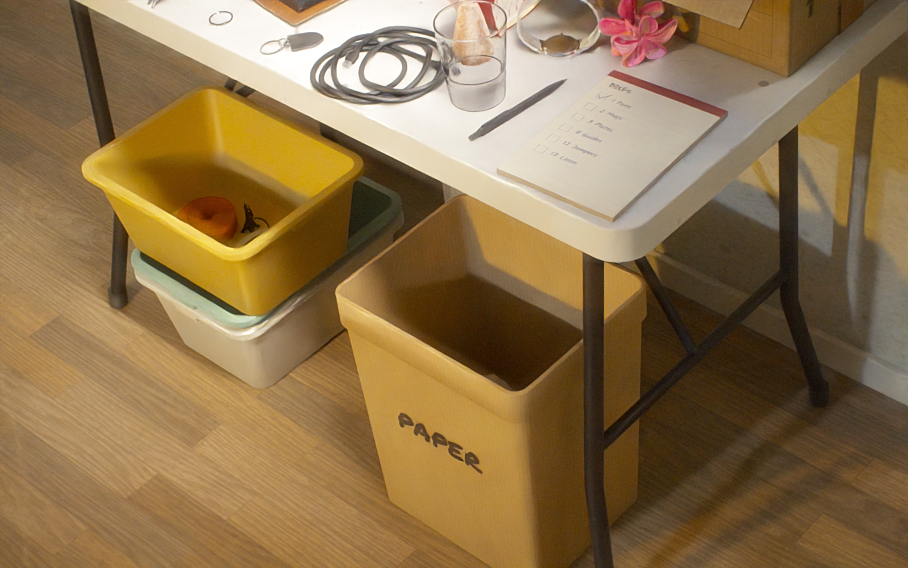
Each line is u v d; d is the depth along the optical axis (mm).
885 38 1995
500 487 2222
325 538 2447
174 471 2570
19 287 2917
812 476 2449
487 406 2110
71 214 3053
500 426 2128
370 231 2653
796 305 2426
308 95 1988
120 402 2689
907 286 2414
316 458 2563
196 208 2681
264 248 2437
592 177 1797
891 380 2523
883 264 2423
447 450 2264
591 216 1763
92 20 3522
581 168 1810
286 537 2455
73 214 3052
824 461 2468
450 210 2348
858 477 2440
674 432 2536
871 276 2453
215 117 2714
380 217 2673
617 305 2254
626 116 1870
